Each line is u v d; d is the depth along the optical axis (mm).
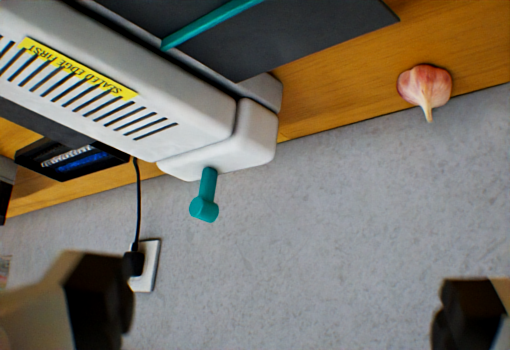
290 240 664
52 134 701
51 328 93
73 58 403
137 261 849
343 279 587
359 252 584
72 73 420
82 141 710
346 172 638
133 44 441
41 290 92
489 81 519
